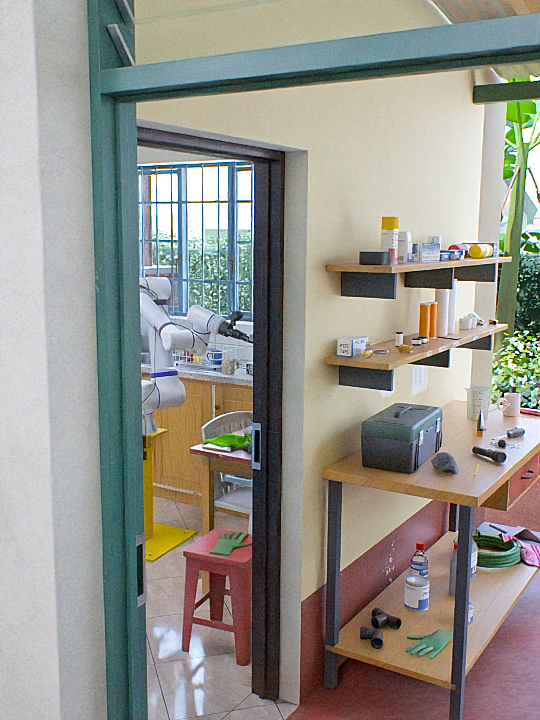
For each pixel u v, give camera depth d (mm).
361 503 3344
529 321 11230
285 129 2556
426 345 3269
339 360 2894
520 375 7130
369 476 2903
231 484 4184
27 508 1684
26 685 1768
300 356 2816
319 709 3004
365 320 3207
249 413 4349
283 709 3002
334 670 3126
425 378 3850
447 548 4074
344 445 3150
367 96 3033
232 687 3144
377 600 3492
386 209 3280
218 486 4070
